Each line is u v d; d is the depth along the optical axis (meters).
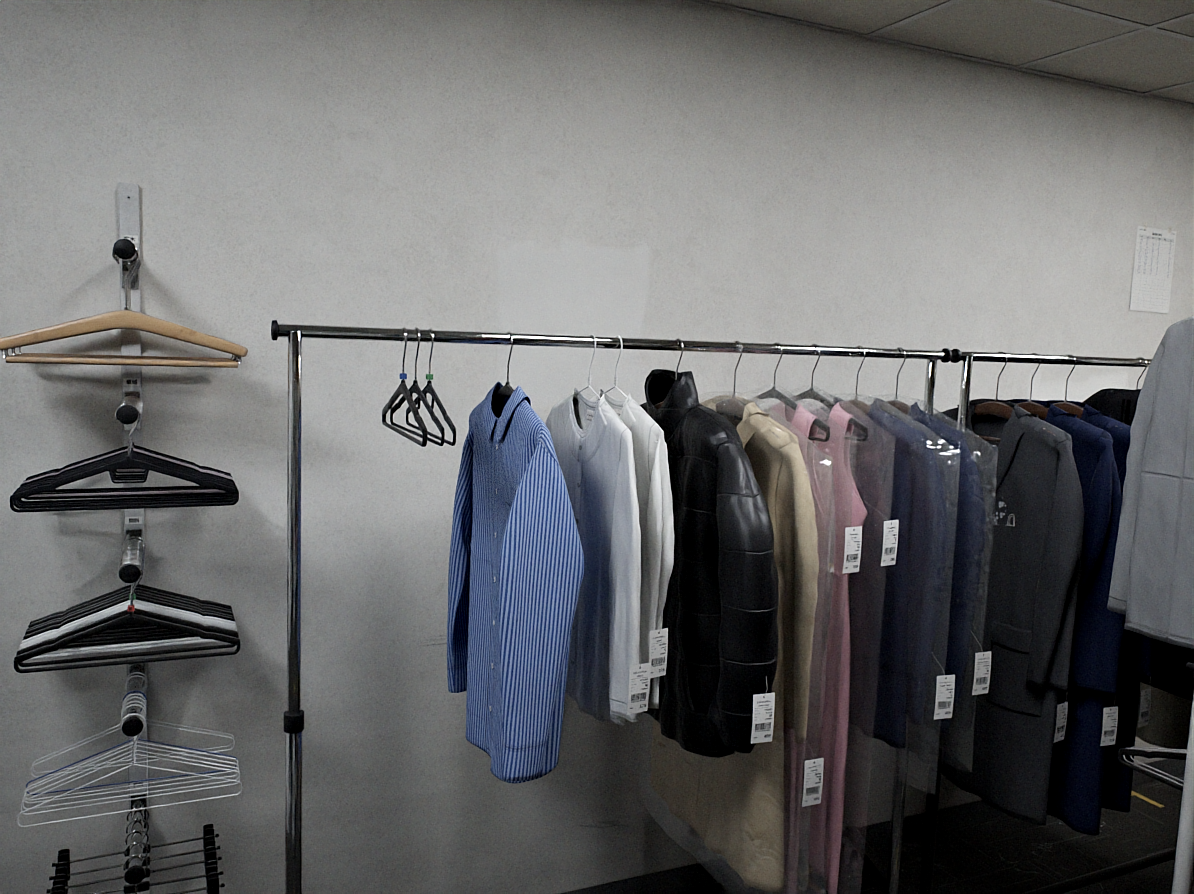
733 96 2.661
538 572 1.740
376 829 2.476
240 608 2.271
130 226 2.071
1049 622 2.288
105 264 2.072
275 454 2.264
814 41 2.749
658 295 2.636
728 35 2.633
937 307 3.054
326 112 2.223
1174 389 1.999
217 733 2.283
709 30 2.607
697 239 2.666
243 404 2.221
